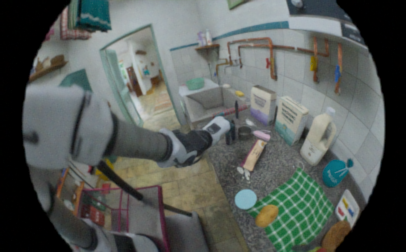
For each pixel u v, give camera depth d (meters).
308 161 0.381
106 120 0.087
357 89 0.111
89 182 1.162
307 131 0.470
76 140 0.057
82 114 0.061
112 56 1.589
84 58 1.055
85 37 0.336
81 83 1.113
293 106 0.427
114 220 0.542
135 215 0.371
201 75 2.014
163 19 1.267
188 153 0.264
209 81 1.845
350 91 0.154
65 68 0.789
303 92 0.448
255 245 0.201
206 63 1.910
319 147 0.310
